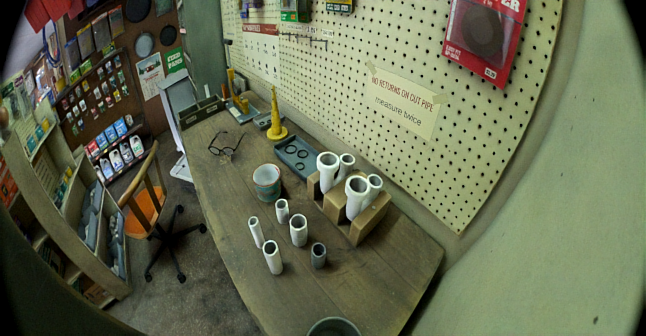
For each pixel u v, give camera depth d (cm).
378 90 45.9
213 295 116.6
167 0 149.4
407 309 39.2
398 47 36.6
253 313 37.3
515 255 17.6
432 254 48.5
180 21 117.4
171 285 113.6
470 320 20.1
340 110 60.1
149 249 127.8
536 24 12.6
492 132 28.0
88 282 64.6
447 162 39.0
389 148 51.0
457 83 30.2
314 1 46.7
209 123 85.9
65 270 44.4
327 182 50.6
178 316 100.3
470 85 28.3
